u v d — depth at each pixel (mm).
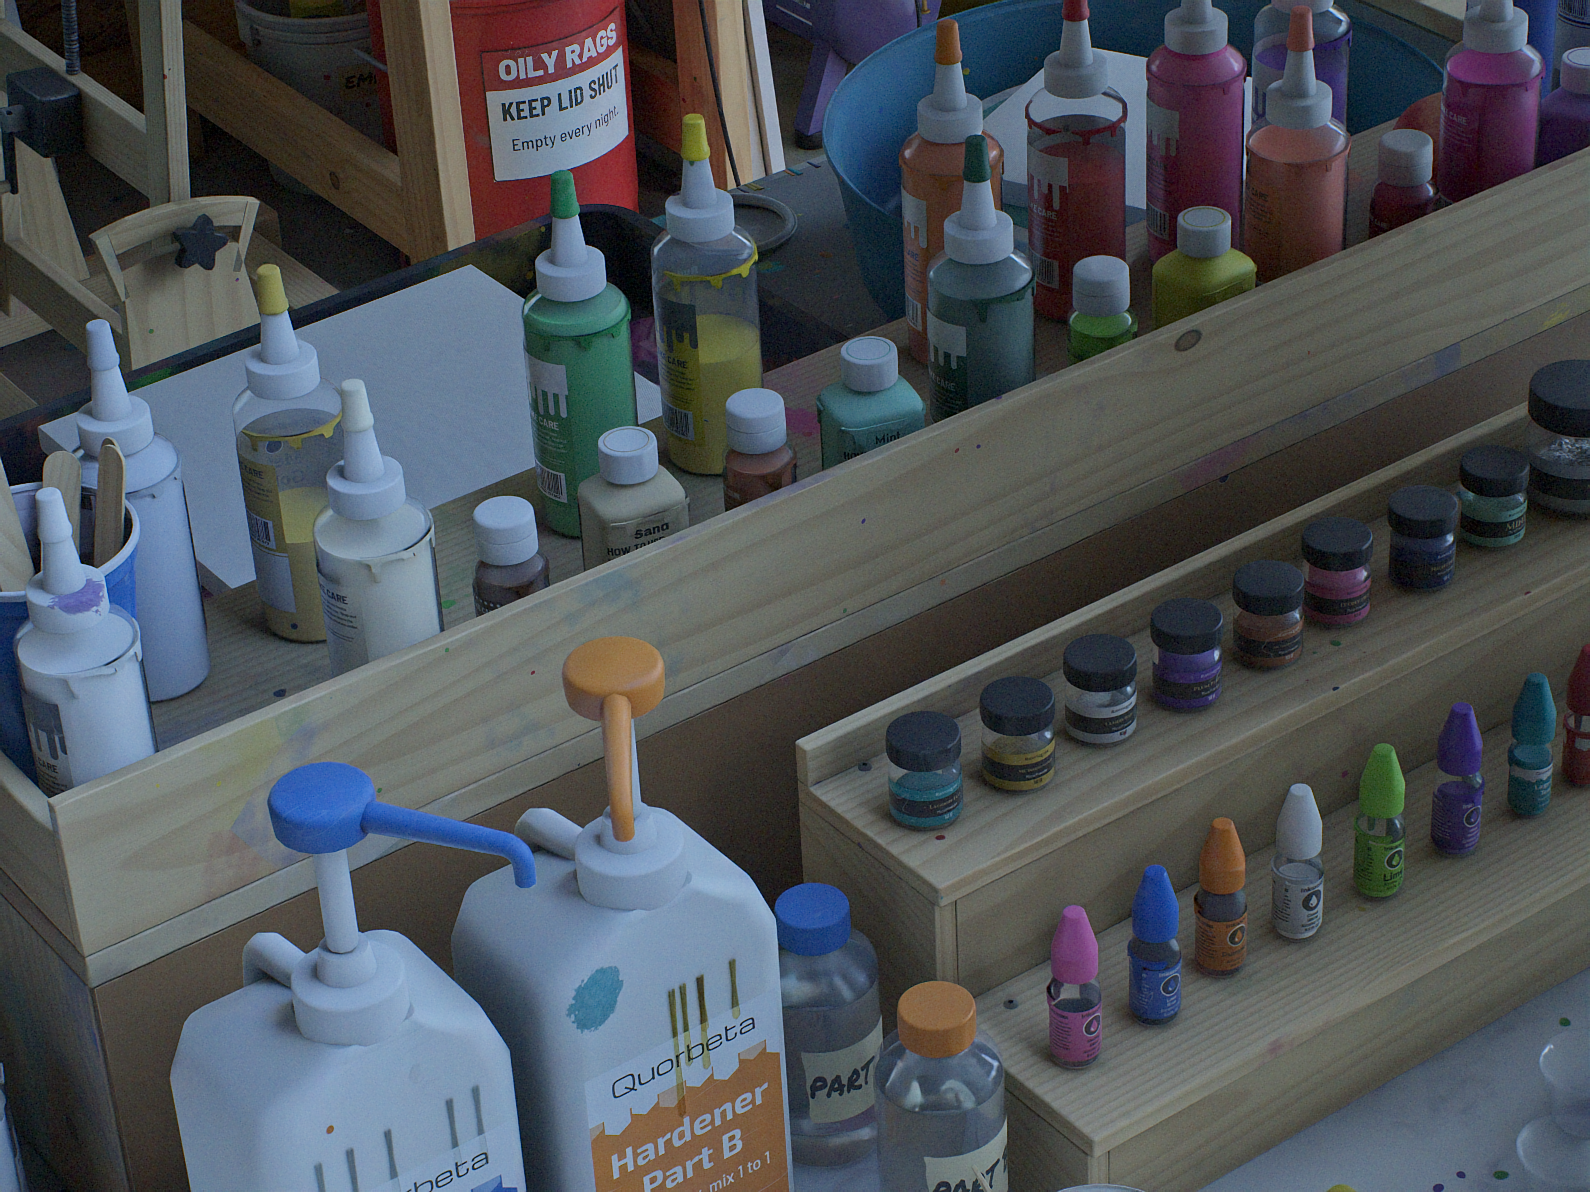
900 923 1671
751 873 1807
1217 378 1858
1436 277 1929
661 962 1533
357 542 1631
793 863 1822
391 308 2285
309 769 1425
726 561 1706
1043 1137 1634
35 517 1682
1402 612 1794
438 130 3996
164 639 1718
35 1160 1756
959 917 1652
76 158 4643
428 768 1649
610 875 1510
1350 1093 1709
